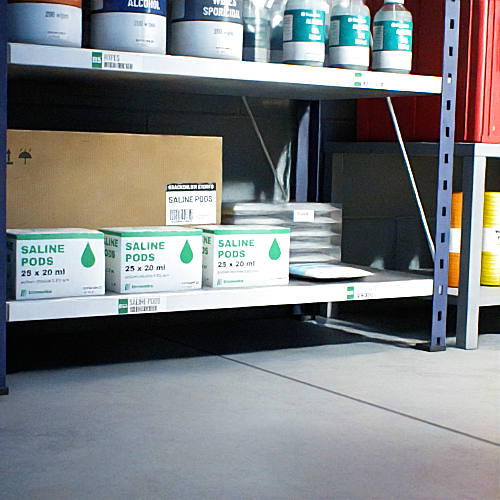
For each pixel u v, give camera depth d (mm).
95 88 2192
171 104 2288
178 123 2301
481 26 2105
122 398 1640
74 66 1652
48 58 1628
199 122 2328
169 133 2292
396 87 1993
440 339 2110
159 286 1799
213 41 1815
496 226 2325
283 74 1857
